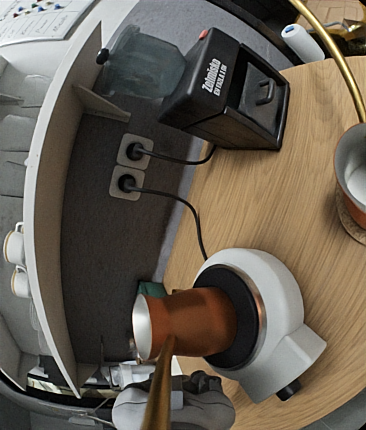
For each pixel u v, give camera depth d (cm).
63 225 35.8
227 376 13.4
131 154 29.3
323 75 11.6
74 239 37.7
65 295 40.8
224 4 25.0
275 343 10.5
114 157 35.7
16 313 35.4
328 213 13.0
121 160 32.3
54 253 31.6
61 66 13.5
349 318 8.0
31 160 16.5
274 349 10.3
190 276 35.7
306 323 12.1
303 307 12.3
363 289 7.7
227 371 13.3
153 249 46.1
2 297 32.2
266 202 21.4
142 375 32.3
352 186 10.1
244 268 16.1
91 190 36.0
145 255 45.9
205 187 36.7
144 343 14.5
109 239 41.0
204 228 34.4
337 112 11.2
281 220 18.7
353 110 9.1
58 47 20.3
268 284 13.3
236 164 28.3
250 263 15.9
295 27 15.4
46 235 25.2
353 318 7.6
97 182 36.0
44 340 28.5
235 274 16.2
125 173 33.4
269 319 11.7
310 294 13.0
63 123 21.2
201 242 33.9
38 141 16.1
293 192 17.5
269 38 34.3
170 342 10.3
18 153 26.5
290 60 40.8
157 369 6.7
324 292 11.6
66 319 43.1
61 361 27.9
